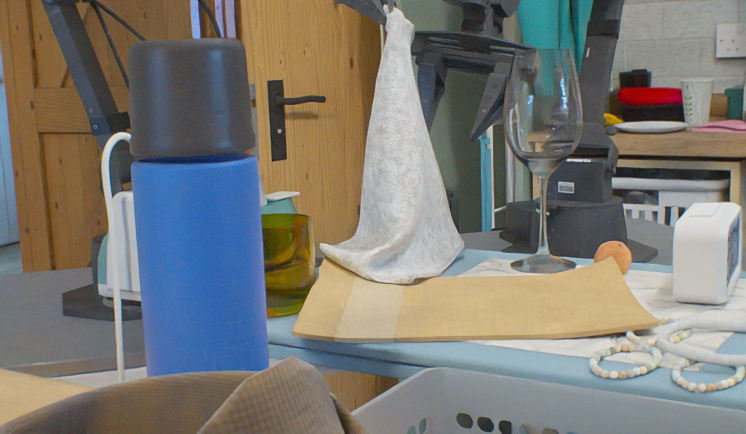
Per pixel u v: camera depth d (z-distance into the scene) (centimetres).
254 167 60.0
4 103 620.5
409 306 90.4
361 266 96.9
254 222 60.1
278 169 238.7
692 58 273.7
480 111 112.2
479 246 153.3
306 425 23.3
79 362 103.7
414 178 99.8
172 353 59.1
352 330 83.3
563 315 85.6
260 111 231.9
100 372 104.7
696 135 219.6
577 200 140.8
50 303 127.7
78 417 29.3
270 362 109.4
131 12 358.8
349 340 81.5
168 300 58.6
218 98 57.3
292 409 23.1
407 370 79.6
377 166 100.5
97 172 382.2
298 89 243.4
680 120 251.2
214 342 58.9
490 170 240.0
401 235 98.0
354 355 82.2
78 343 109.3
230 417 21.9
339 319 85.6
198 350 58.8
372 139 101.2
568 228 137.3
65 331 114.3
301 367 24.1
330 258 99.8
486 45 114.8
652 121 251.5
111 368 104.7
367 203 104.1
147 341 60.6
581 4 235.2
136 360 105.2
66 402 29.2
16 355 105.7
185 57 56.4
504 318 85.5
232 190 58.3
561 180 141.7
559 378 72.5
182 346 58.9
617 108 285.1
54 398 75.6
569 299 90.9
